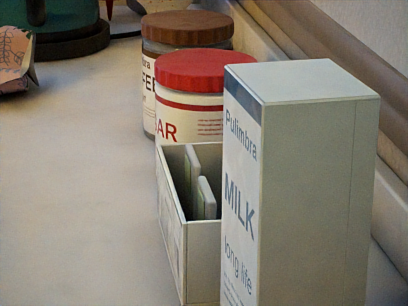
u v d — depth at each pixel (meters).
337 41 0.804
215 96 0.749
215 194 0.731
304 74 0.495
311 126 0.459
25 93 1.029
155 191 0.782
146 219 0.731
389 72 0.688
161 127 0.777
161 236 0.703
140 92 1.036
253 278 0.488
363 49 0.745
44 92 1.033
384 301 0.617
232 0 1.248
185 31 0.839
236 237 0.514
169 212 0.650
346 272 0.493
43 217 0.733
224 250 0.542
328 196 0.475
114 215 0.737
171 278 0.643
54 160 0.845
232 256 0.526
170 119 0.765
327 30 0.832
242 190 0.495
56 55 1.148
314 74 0.495
